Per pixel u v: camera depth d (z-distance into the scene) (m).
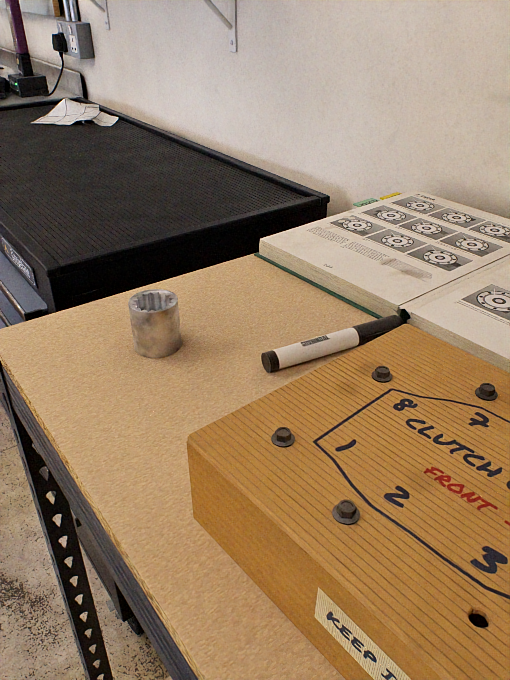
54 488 0.675
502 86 0.716
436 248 0.650
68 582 0.754
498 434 0.327
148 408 0.453
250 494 0.292
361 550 0.263
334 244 0.661
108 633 1.252
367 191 0.955
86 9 1.592
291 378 0.485
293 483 0.297
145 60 1.416
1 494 1.583
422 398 0.355
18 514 1.525
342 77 0.921
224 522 0.328
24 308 0.805
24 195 0.993
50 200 0.969
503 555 0.260
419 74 0.806
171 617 0.308
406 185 0.886
